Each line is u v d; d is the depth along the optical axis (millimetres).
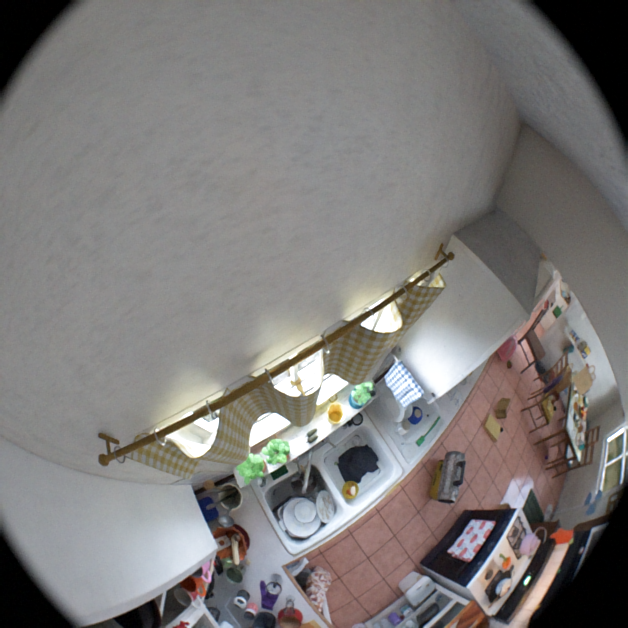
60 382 119
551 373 1605
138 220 112
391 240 315
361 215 240
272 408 479
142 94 61
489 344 460
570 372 1230
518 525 508
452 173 284
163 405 259
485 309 448
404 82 131
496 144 303
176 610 263
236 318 238
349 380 556
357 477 1141
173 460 354
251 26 61
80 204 74
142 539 267
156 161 96
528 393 1916
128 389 198
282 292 254
